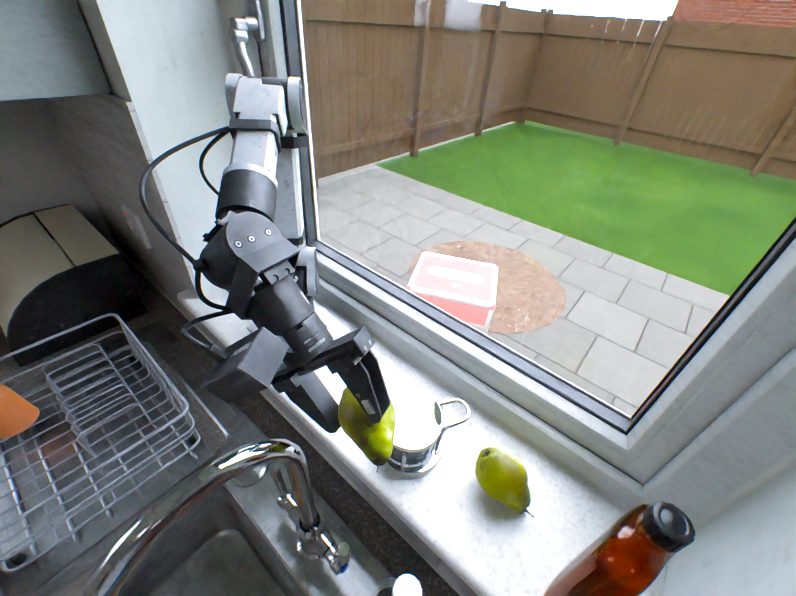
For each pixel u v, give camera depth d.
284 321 0.348
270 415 0.735
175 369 0.806
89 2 0.490
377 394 0.385
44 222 0.924
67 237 0.876
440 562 0.528
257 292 0.342
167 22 0.538
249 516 0.588
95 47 0.549
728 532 0.369
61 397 0.739
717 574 0.350
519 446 0.557
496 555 0.441
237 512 0.653
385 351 0.695
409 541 0.572
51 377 0.768
